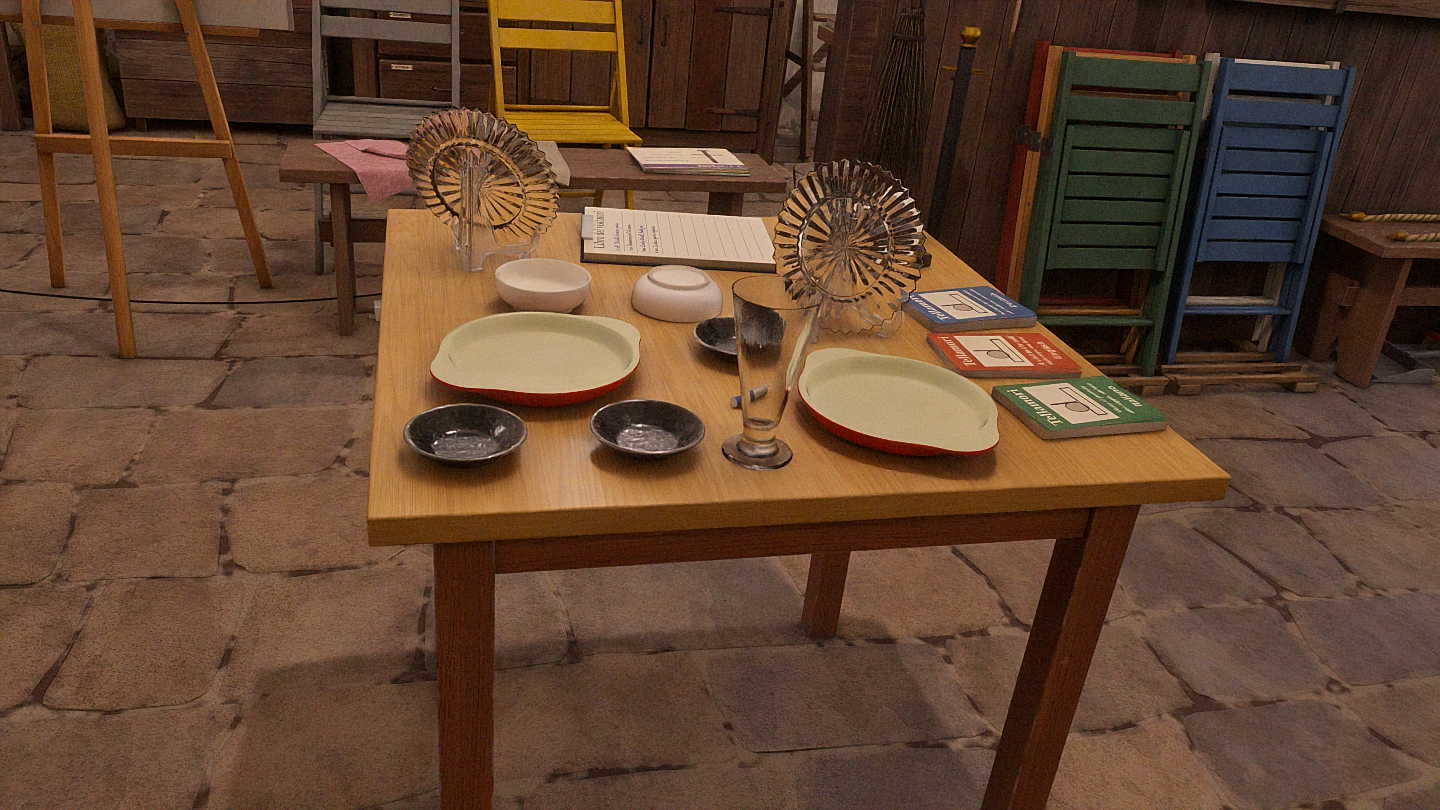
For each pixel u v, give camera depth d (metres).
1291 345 3.587
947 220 3.052
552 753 1.664
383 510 0.864
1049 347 1.287
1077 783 1.717
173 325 2.874
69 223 3.459
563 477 0.935
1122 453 1.081
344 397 2.612
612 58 4.584
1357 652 2.100
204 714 1.663
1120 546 1.137
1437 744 1.886
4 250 3.215
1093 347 3.299
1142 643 2.058
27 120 4.461
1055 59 2.791
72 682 1.694
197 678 1.729
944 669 1.933
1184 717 1.887
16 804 1.484
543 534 0.898
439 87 4.469
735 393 1.115
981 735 1.797
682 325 1.261
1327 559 2.397
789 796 1.637
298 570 2.006
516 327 1.177
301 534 2.101
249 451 2.352
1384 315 3.202
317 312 3.048
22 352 2.655
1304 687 1.989
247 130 4.660
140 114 4.423
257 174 4.113
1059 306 3.092
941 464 1.023
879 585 2.141
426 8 3.303
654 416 1.026
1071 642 1.186
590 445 0.989
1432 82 3.237
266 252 3.409
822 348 1.242
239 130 4.648
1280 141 3.068
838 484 0.971
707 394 1.107
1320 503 2.623
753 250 1.487
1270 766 1.794
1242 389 3.214
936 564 2.227
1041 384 1.183
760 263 1.447
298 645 1.823
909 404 1.117
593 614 1.971
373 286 3.251
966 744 1.775
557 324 1.187
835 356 1.159
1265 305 3.283
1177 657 2.030
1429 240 3.148
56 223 2.896
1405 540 2.507
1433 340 3.717
